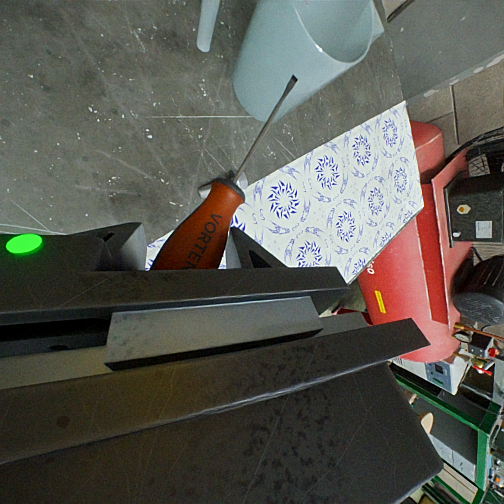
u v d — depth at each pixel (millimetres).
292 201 262
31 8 131
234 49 202
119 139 168
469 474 1648
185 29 178
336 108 277
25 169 143
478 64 691
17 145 139
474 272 851
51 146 148
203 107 196
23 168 143
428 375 1436
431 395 1507
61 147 151
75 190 159
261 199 240
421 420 1296
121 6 154
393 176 360
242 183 204
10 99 134
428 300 956
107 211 172
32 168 145
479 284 775
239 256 80
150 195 186
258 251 85
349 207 314
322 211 289
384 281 1001
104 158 165
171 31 173
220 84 200
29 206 147
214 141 206
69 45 144
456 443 1661
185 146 194
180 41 178
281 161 247
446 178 699
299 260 281
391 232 381
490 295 719
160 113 180
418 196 407
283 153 247
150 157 181
